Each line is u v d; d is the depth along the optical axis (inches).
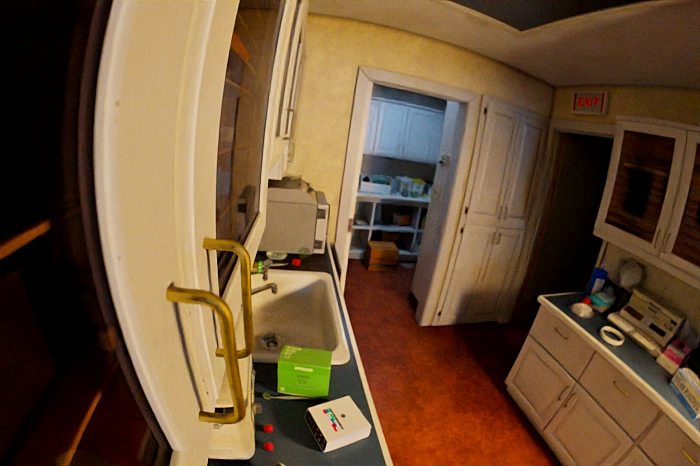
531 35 54.36
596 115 70.96
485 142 87.58
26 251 4.04
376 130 147.44
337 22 68.77
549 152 92.37
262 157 22.46
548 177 95.30
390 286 134.74
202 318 7.50
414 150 154.83
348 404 29.33
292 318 58.03
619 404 38.05
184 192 6.17
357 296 122.22
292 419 28.14
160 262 4.69
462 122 86.87
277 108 25.02
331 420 26.84
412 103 158.64
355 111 77.81
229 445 20.29
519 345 99.62
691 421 22.18
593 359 47.55
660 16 23.75
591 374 47.05
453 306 106.25
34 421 2.55
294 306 61.05
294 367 30.44
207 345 7.84
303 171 81.02
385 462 24.42
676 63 32.97
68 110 3.70
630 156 57.87
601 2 29.92
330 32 69.45
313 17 66.99
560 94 85.26
